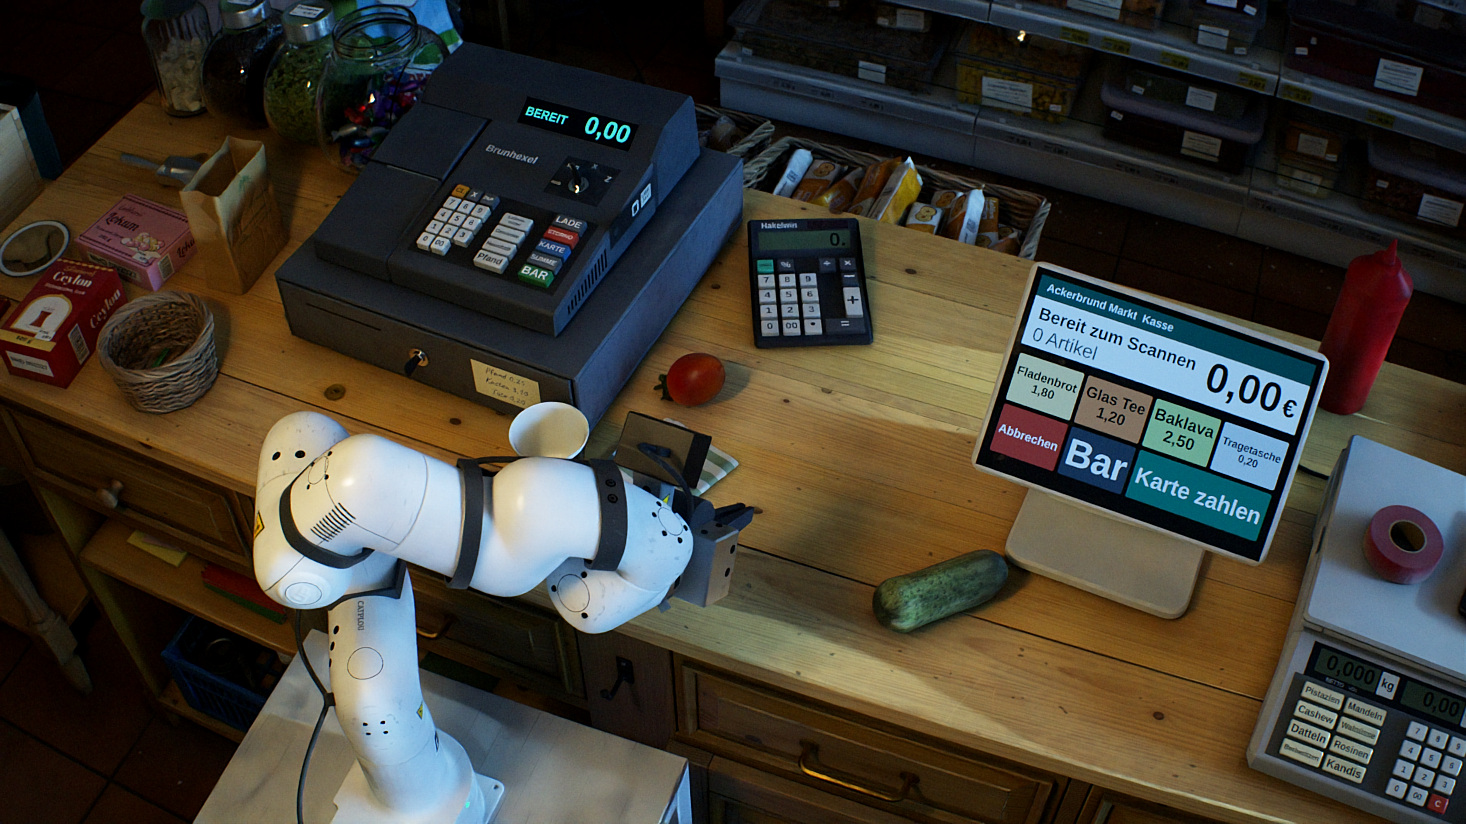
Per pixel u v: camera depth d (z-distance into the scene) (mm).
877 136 3433
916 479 1500
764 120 2392
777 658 1344
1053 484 1355
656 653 1438
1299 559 1421
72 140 3519
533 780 1395
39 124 2747
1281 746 1209
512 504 1017
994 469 1374
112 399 1577
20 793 2184
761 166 2261
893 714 1314
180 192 1600
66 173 1892
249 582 1880
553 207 1549
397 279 1538
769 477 1502
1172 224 3252
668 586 1150
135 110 1999
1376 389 1596
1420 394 1590
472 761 1408
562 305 1472
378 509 972
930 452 1527
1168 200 3227
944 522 1460
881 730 1369
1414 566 1228
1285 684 1228
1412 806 1164
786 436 1542
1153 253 3177
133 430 1542
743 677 1406
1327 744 1202
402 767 1219
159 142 1937
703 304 1687
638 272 1563
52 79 3742
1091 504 1344
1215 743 1270
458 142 1613
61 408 1569
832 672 1333
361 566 1205
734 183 1709
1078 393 1346
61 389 1588
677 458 1134
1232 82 2913
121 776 2223
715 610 1383
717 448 1530
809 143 2348
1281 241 3174
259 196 1684
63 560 2308
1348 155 3197
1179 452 1314
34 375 1589
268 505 1026
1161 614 1364
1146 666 1334
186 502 1620
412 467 994
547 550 1026
